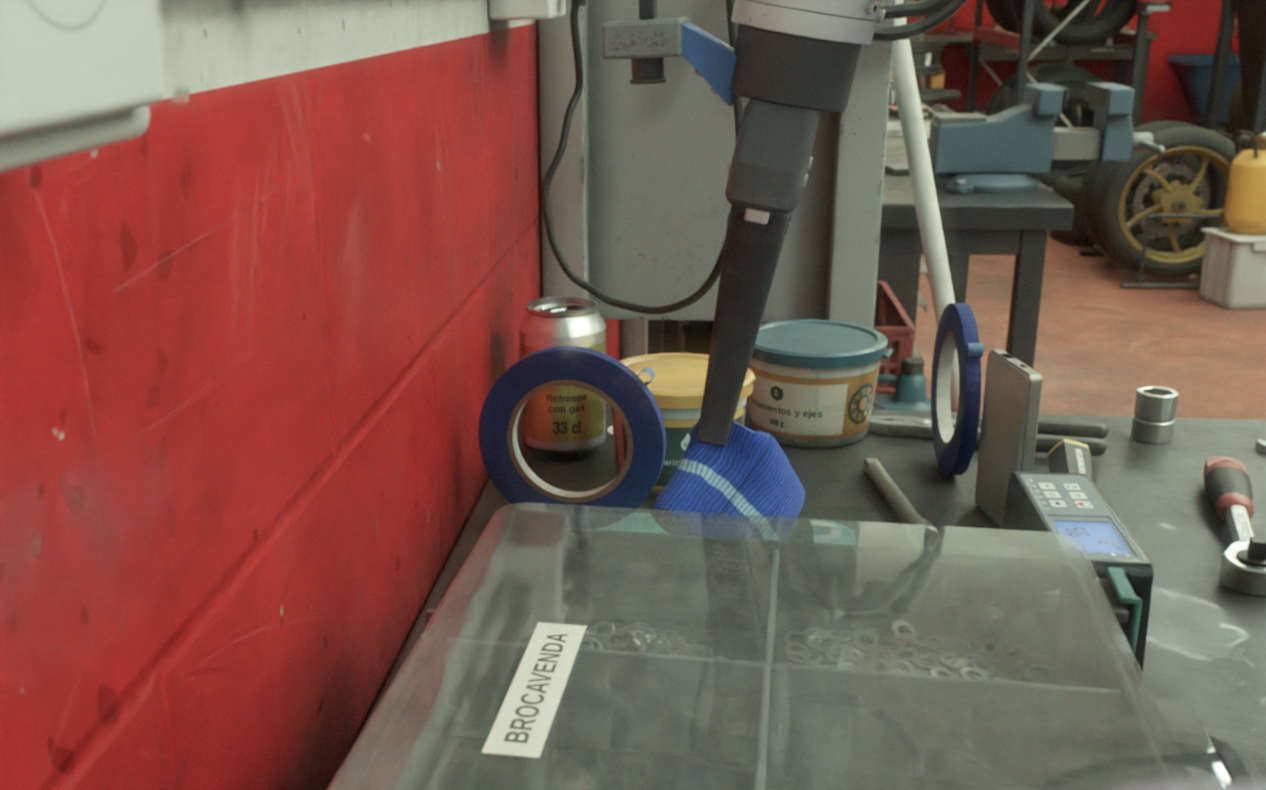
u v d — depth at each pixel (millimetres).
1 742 332
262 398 509
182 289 432
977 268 5809
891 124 3260
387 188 683
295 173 539
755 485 663
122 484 394
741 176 575
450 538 867
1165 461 988
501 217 1019
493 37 962
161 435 420
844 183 1163
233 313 477
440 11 790
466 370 902
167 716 431
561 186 1200
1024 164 2226
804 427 1022
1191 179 5373
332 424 601
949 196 2193
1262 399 3961
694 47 600
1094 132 2209
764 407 1036
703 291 933
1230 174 4968
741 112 868
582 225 1209
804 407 1015
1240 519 841
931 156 2281
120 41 270
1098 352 4486
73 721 368
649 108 1201
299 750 568
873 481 948
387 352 693
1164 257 5390
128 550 399
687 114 1198
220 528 471
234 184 474
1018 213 2106
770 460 664
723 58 601
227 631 481
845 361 996
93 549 377
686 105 1196
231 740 488
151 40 284
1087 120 7491
